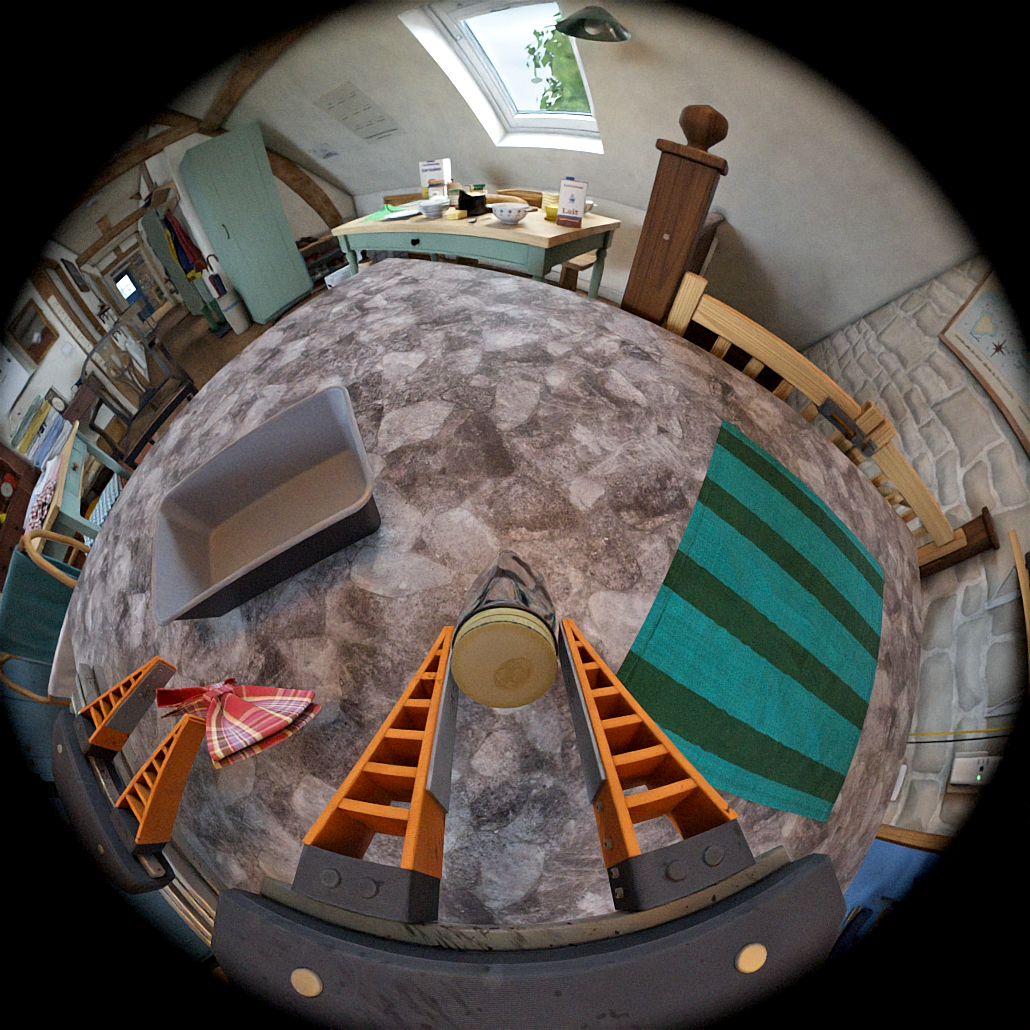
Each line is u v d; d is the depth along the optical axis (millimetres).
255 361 351
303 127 611
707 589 222
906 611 200
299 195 1370
